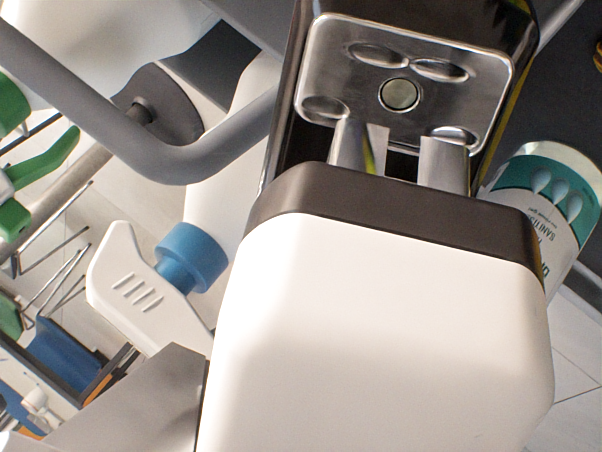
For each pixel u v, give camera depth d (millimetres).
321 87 129
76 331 5779
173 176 365
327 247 80
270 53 410
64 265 4377
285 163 140
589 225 499
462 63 123
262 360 75
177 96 2637
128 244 406
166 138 2871
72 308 5388
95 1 442
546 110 504
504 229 84
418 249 81
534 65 484
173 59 538
